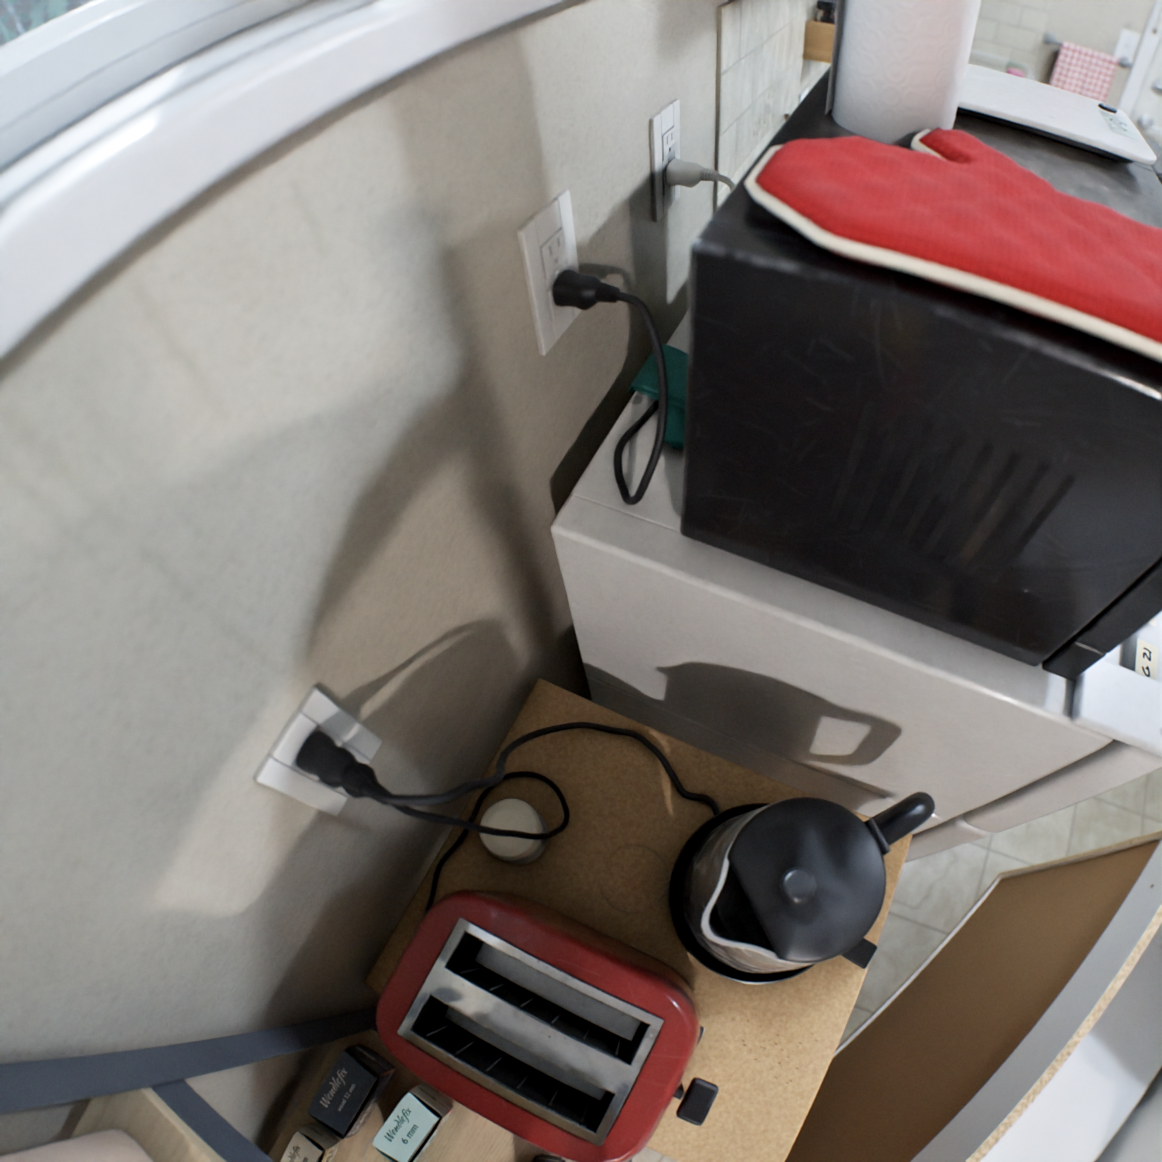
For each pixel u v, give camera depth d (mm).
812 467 353
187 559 256
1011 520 302
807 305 270
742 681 576
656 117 508
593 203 479
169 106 157
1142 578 279
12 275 127
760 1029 490
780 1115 440
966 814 610
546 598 700
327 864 448
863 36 294
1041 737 403
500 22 259
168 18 196
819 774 686
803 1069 462
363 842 493
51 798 211
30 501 178
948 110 314
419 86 269
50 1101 176
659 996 377
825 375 297
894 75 299
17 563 179
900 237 236
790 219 260
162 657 257
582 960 396
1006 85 379
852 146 287
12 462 167
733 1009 504
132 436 211
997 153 283
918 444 299
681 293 764
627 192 526
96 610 217
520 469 536
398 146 276
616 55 415
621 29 405
